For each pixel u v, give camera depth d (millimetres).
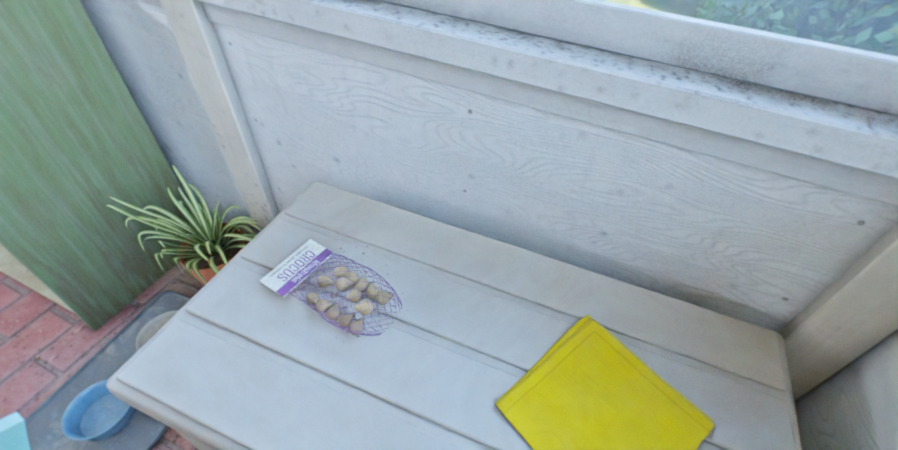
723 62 518
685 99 508
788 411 546
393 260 689
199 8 772
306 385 539
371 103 763
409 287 653
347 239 724
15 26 798
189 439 628
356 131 825
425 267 689
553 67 551
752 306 694
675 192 623
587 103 586
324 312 602
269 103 881
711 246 655
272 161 1010
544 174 702
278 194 1093
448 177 799
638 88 523
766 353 602
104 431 911
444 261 692
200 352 563
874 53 465
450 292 650
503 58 572
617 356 585
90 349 1093
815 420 695
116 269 1126
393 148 811
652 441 509
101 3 905
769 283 653
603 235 731
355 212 762
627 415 529
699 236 653
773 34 490
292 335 587
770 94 502
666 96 515
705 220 631
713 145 551
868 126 460
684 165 592
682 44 524
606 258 761
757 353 602
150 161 1118
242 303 618
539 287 665
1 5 773
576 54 555
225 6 722
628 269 755
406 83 703
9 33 794
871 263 545
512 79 585
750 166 555
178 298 1205
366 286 582
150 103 1075
